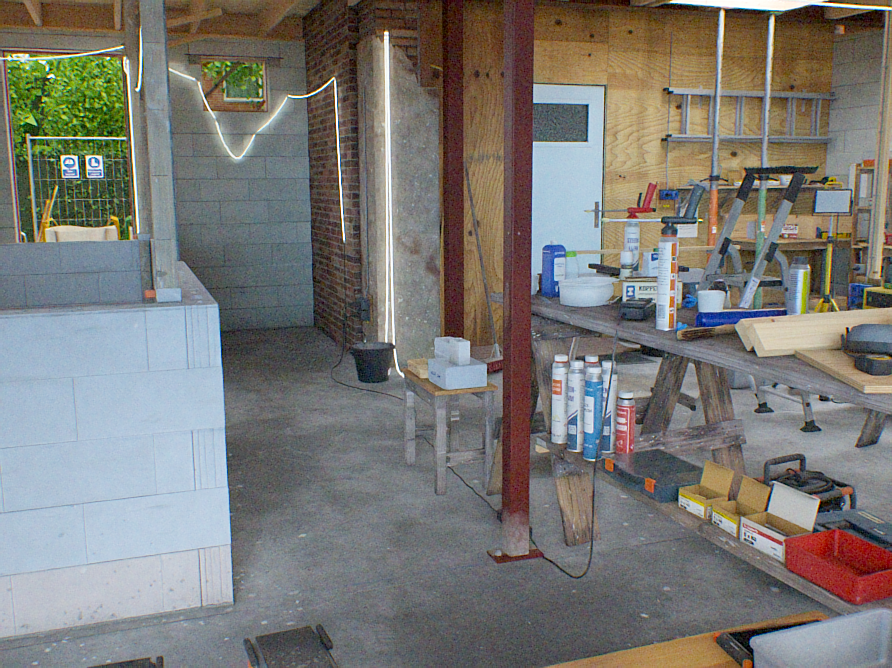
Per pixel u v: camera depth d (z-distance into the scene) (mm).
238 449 4703
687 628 2805
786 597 3008
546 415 3502
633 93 7594
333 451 4658
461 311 6710
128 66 5622
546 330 3549
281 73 8179
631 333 2953
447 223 6593
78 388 2711
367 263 6783
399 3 6338
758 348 2486
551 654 2657
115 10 6800
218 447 2890
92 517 2785
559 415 3332
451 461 3994
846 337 2478
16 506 2704
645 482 2777
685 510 2663
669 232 2895
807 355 2417
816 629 1059
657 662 1110
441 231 7187
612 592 3052
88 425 2738
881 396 2044
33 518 2726
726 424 3846
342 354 6794
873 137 7858
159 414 2805
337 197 7384
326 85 7283
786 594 3030
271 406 5594
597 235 7730
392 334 6694
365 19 6532
